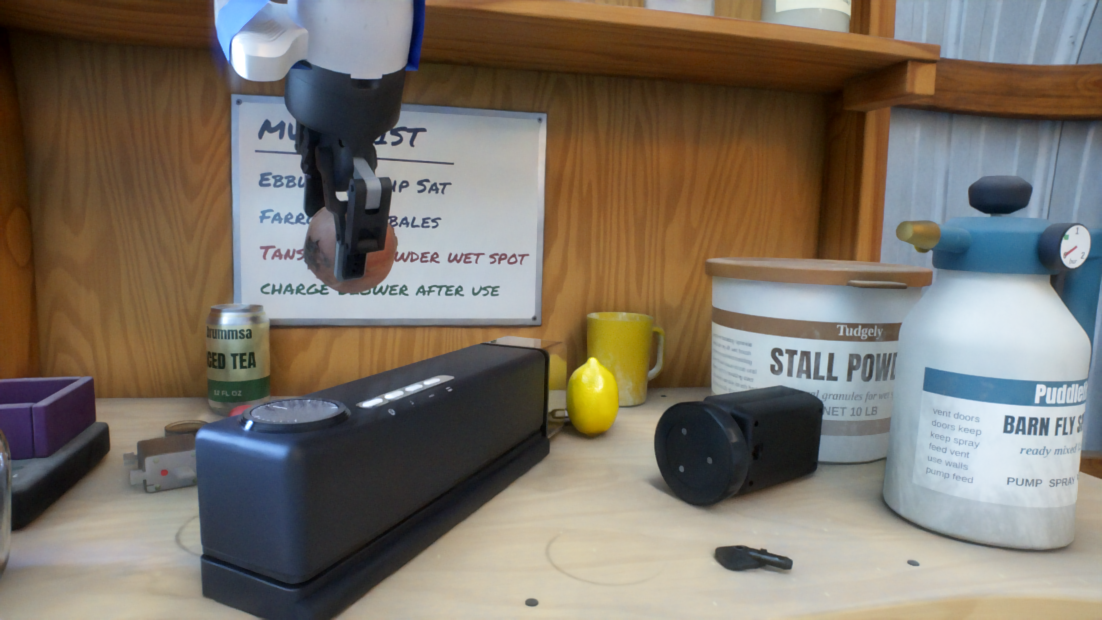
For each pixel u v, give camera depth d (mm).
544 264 863
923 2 1141
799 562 429
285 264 794
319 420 360
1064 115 1175
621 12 631
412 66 425
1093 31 1207
